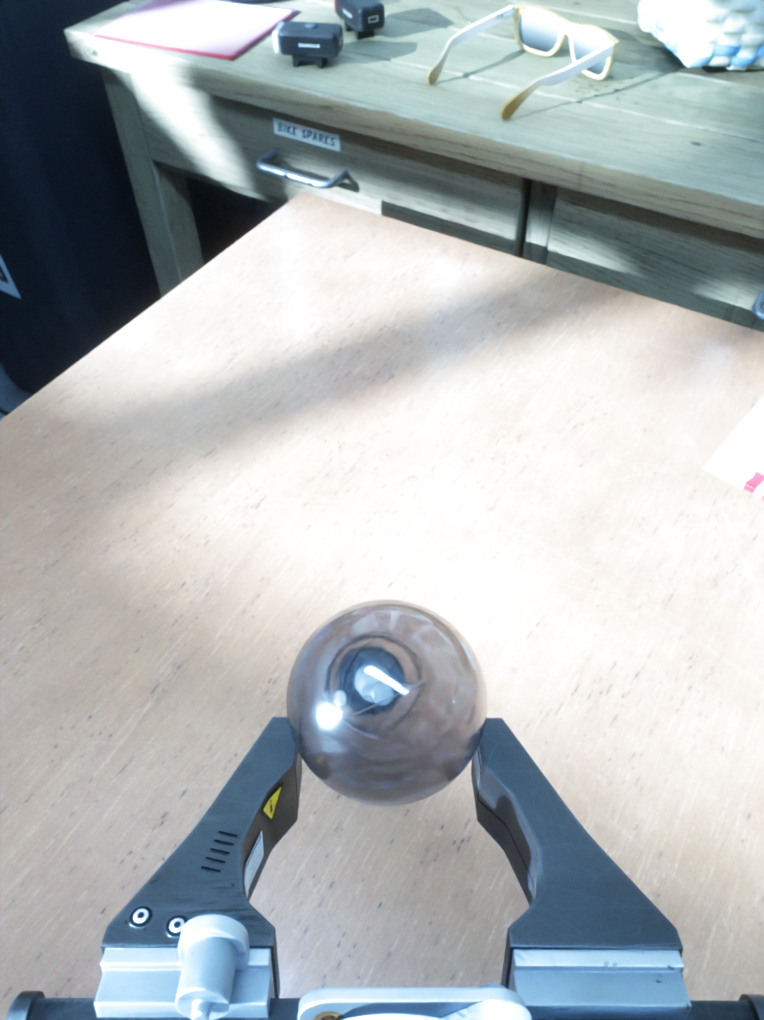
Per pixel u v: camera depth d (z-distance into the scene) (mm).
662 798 431
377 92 843
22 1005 191
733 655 485
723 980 375
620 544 541
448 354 676
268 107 891
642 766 442
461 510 564
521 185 805
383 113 818
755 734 452
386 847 418
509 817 241
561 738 454
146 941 198
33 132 1179
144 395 653
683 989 191
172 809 434
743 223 698
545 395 639
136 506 575
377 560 538
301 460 600
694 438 604
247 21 976
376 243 789
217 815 230
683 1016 189
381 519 561
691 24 805
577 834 225
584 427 615
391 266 762
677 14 815
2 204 1279
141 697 478
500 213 838
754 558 531
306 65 893
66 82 1191
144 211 1159
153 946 197
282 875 411
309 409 636
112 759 453
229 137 970
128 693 479
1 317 1574
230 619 511
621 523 553
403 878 408
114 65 975
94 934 395
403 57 900
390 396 644
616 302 716
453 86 847
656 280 793
